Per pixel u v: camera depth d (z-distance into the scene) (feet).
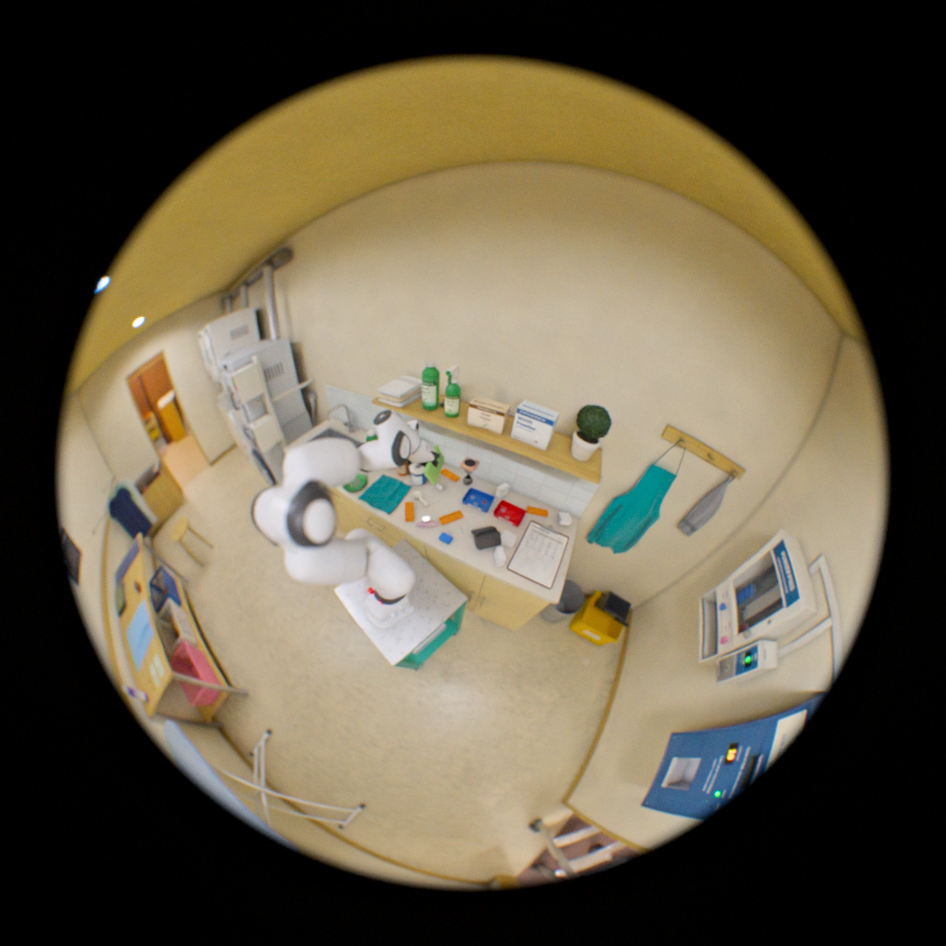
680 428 2.387
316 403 5.985
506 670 4.156
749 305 0.959
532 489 4.223
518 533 3.763
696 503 2.756
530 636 4.786
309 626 4.226
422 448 2.782
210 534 5.106
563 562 3.401
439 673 4.017
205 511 5.681
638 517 3.203
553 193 1.358
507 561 3.378
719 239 0.704
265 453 4.951
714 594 2.119
